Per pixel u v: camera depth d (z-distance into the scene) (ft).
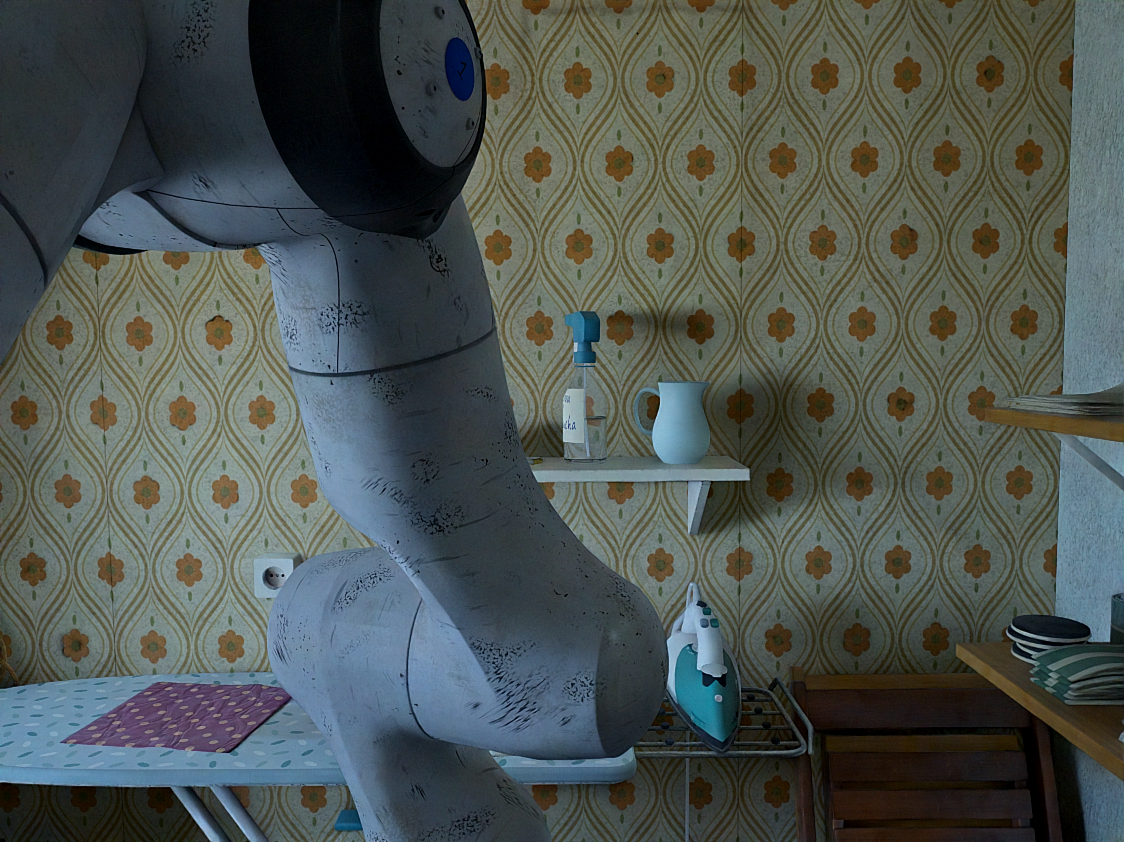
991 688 4.737
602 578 1.574
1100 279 4.423
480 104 1.084
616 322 4.758
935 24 4.628
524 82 4.667
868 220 4.706
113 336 4.786
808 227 4.712
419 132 0.977
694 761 4.938
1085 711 3.114
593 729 1.479
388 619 1.628
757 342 4.760
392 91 0.936
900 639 4.876
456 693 1.543
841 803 4.534
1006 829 4.499
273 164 0.978
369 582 1.696
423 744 1.699
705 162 4.691
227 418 4.814
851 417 4.786
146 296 4.768
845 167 4.687
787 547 4.842
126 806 4.984
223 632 4.904
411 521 1.445
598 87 4.666
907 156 4.680
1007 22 4.624
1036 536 4.827
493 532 1.480
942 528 4.828
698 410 4.426
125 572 4.883
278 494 4.843
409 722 1.630
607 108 4.674
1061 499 4.785
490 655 1.483
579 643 1.480
